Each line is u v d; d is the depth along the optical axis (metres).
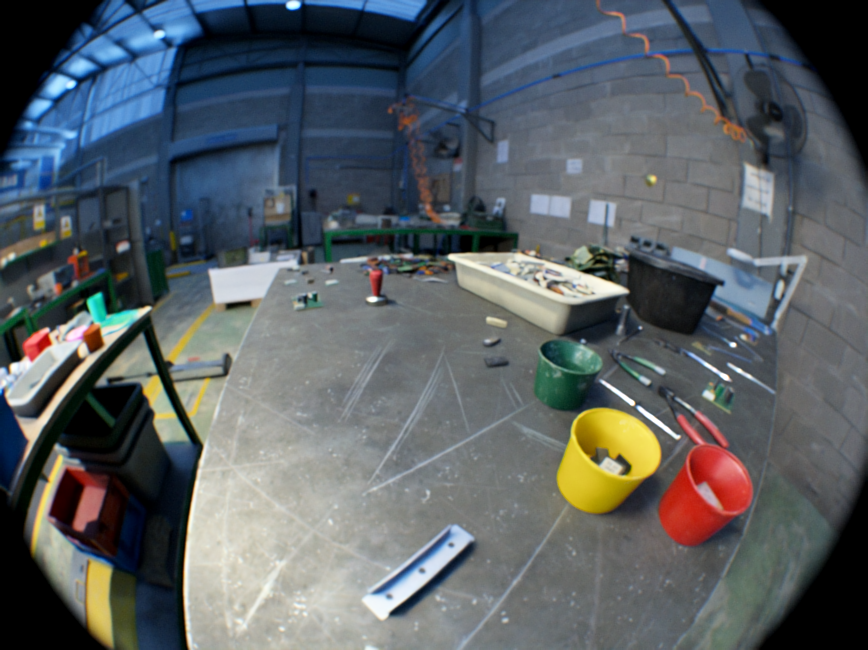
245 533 0.147
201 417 1.268
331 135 6.436
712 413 0.275
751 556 0.341
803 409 0.578
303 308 0.573
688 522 0.123
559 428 0.286
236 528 0.148
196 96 4.158
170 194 5.047
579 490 0.184
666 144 1.392
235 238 6.469
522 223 3.267
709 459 0.159
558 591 0.123
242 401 0.290
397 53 5.848
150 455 0.641
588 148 2.119
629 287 0.759
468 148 3.813
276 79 5.023
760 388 0.308
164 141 4.201
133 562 0.291
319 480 0.212
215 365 1.502
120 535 0.308
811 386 0.537
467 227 3.257
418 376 0.376
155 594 0.255
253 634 0.074
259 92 5.016
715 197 1.156
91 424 0.542
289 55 4.781
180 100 3.949
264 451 0.230
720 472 0.146
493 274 0.606
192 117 4.435
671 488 0.161
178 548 0.466
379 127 6.826
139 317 0.614
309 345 0.434
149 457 0.629
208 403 1.390
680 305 0.534
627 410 0.307
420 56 5.048
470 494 0.211
